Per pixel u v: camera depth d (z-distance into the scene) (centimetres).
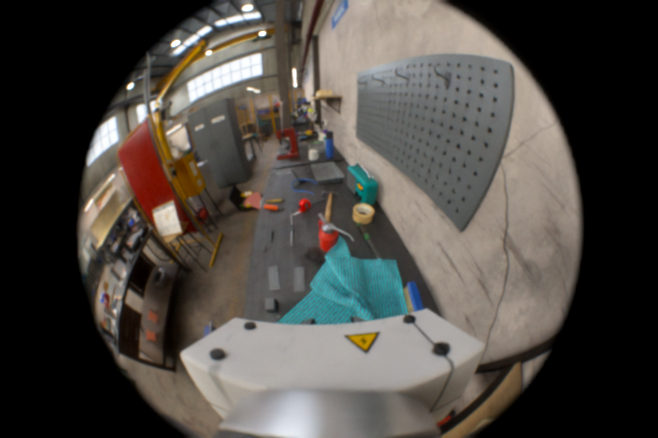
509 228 17.4
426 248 49.9
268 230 72.8
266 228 73.8
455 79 16.4
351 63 66.5
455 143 26.7
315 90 187.6
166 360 51.3
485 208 24.0
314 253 62.9
